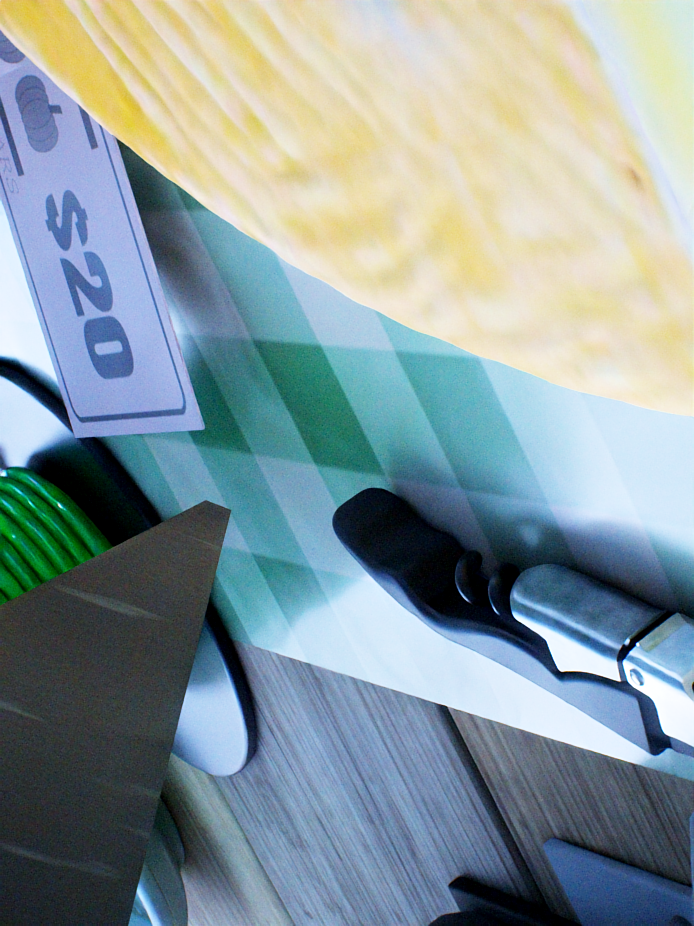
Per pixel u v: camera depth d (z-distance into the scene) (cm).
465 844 50.1
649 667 36.4
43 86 46.0
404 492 43.2
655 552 37.1
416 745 49.3
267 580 50.9
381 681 48.8
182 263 45.6
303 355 43.5
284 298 42.8
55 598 12.1
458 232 22.5
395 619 46.6
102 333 47.3
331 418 44.0
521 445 38.7
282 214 25.2
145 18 25.4
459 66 21.0
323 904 60.0
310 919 61.6
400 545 42.7
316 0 22.3
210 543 13.6
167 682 11.8
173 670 11.9
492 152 21.3
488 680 44.6
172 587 12.9
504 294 22.4
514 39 20.0
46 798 10.3
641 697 37.0
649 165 19.4
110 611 12.3
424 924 54.8
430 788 50.0
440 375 39.6
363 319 40.8
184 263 45.5
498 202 21.7
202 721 58.4
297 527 48.0
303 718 53.8
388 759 51.0
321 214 24.6
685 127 19.4
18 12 27.8
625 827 43.4
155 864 64.3
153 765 10.9
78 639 11.8
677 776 40.6
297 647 51.6
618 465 36.6
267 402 45.9
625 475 36.6
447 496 41.9
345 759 53.1
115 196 44.6
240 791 60.4
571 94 19.8
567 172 20.5
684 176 19.4
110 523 55.9
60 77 27.9
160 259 46.3
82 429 49.9
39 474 58.2
